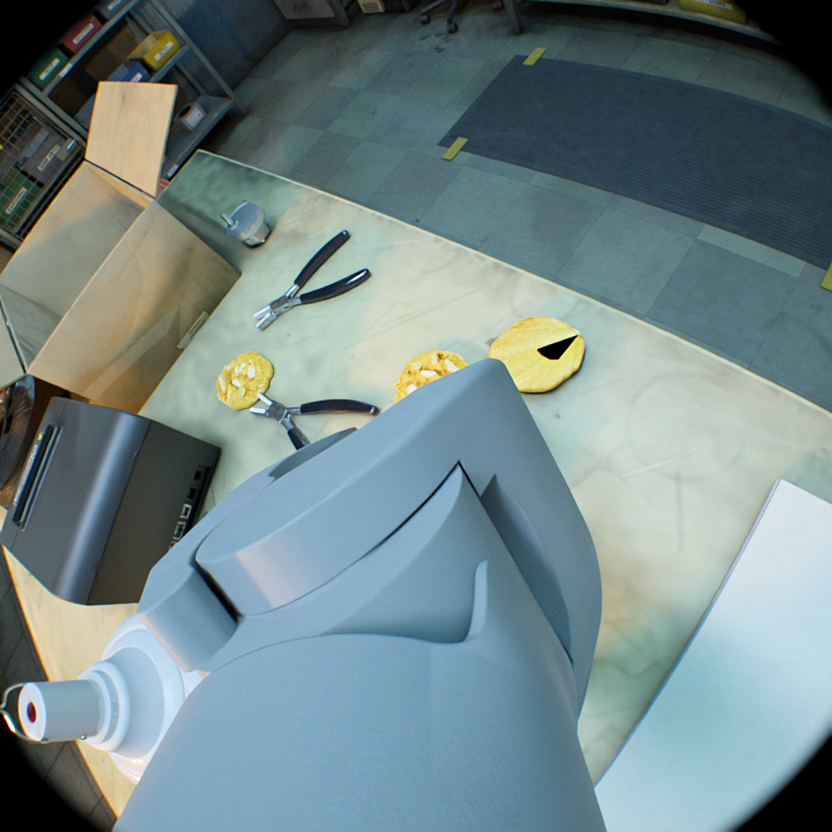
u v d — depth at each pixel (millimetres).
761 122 1304
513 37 1912
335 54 2461
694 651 236
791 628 220
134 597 354
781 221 1182
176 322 491
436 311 396
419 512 81
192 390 486
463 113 1841
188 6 2347
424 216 1713
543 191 1541
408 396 120
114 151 473
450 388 100
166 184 993
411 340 396
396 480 79
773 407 271
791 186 1200
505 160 1653
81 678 214
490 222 1582
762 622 227
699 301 1210
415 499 81
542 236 1479
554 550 112
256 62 2840
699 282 1227
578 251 1409
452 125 1839
